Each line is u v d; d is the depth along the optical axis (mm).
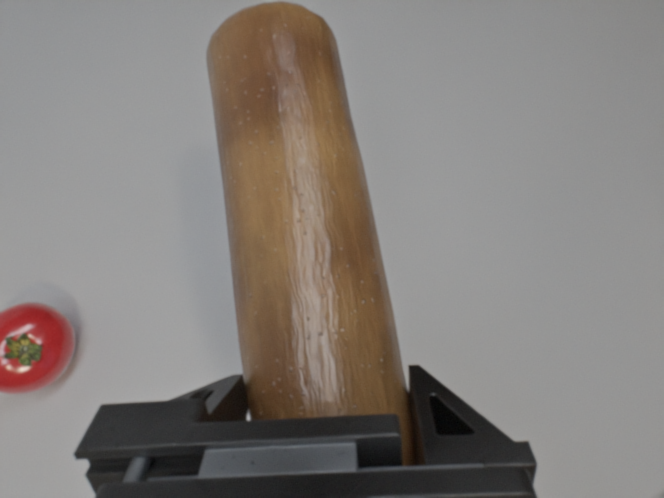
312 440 127
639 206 539
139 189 490
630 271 515
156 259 470
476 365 469
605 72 590
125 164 496
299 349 172
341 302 177
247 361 187
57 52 527
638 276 514
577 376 476
